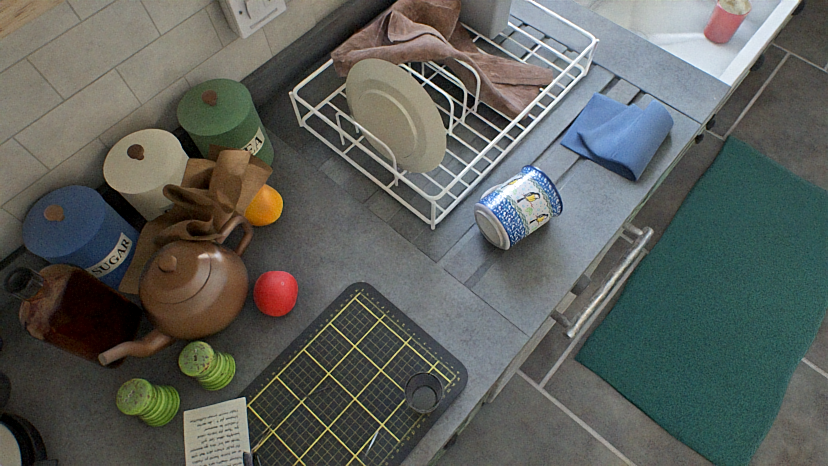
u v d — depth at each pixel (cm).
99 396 70.5
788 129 201.7
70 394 70.7
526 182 75.0
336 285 77.4
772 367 159.8
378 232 81.2
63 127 68.6
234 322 75.0
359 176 86.1
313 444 67.1
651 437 152.1
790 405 155.4
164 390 67.9
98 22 64.0
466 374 70.9
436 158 77.2
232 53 82.8
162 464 66.5
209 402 70.0
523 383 159.7
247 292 72.0
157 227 77.4
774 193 188.0
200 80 81.2
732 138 198.9
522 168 78.9
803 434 151.6
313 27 93.3
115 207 81.6
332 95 91.9
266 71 89.1
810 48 221.1
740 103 207.8
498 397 157.9
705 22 138.3
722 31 131.1
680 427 152.4
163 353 73.1
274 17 80.6
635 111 90.4
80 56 64.8
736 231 181.5
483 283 77.2
